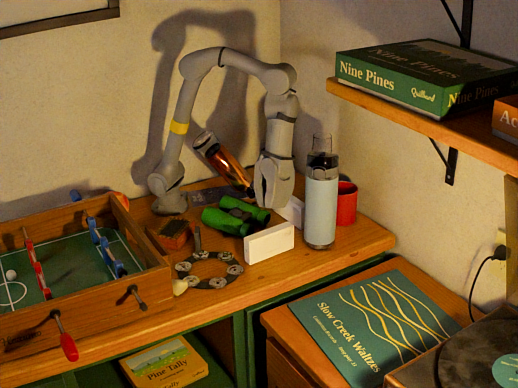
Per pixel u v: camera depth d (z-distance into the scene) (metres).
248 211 1.513
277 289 1.301
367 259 1.485
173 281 1.238
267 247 1.368
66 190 1.561
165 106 1.629
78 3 1.364
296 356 1.156
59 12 1.346
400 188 1.429
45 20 1.325
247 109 1.784
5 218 1.488
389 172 1.452
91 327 1.109
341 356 1.125
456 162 1.232
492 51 1.062
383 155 1.456
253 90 1.768
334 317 1.239
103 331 1.139
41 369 1.039
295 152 1.839
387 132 1.419
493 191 1.155
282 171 1.333
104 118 1.541
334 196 1.347
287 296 1.354
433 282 1.352
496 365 0.896
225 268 1.347
